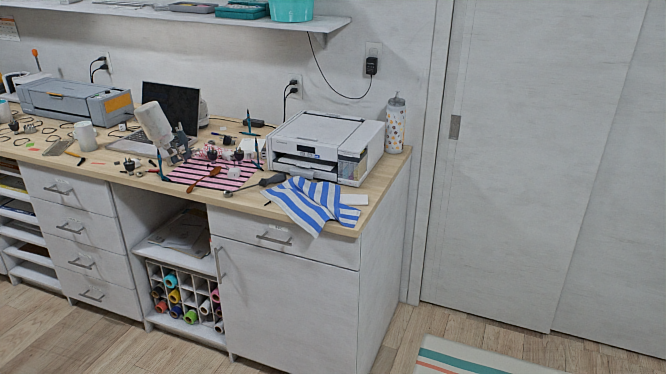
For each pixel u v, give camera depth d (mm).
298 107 2249
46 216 2190
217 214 1760
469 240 2243
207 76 2368
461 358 2196
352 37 1998
